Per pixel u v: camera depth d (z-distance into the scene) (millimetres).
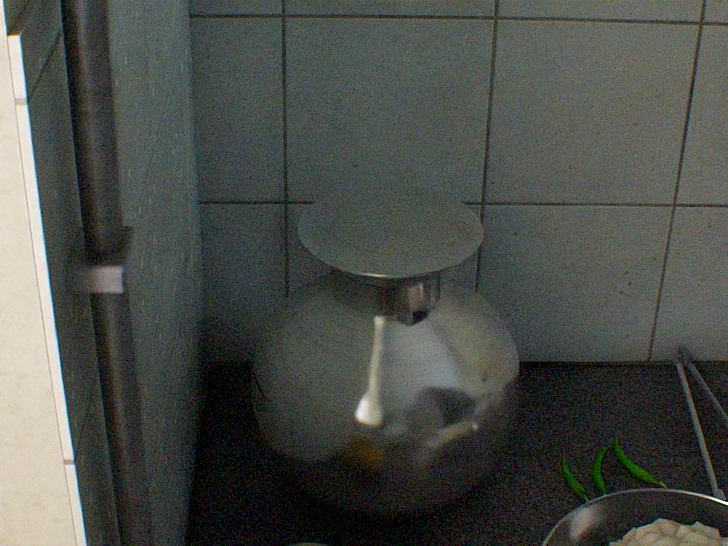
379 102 1244
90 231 628
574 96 1245
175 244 1094
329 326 1108
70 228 637
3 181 561
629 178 1294
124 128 809
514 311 1377
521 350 1405
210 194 1293
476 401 1097
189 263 1208
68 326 633
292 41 1208
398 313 1093
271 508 1207
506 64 1226
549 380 1388
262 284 1352
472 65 1226
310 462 1109
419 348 1091
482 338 1127
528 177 1292
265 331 1166
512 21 1202
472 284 1358
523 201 1306
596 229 1325
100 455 722
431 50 1217
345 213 1120
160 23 979
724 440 1302
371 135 1263
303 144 1266
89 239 631
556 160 1282
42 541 676
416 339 1093
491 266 1347
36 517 666
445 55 1220
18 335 604
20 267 584
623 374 1399
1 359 612
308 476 1122
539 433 1310
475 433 1103
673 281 1362
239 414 1329
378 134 1263
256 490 1229
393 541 1172
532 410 1342
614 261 1347
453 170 1286
